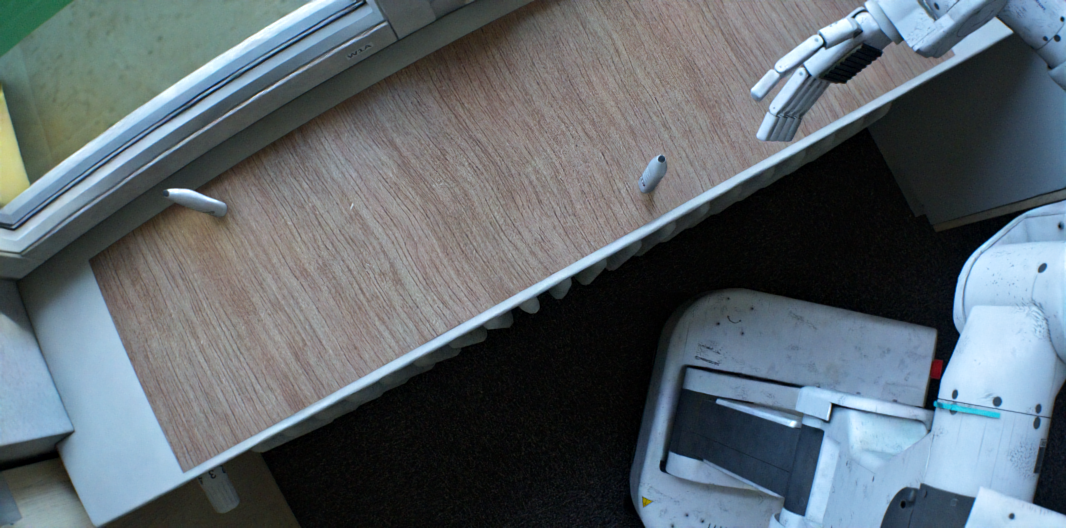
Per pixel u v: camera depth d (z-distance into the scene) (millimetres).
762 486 1105
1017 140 1276
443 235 998
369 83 1013
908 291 1819
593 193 1000
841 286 1821
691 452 1358
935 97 1481
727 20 1015
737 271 1824
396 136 1007
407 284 994
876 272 1822
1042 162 1230
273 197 1002
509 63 1012
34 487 933
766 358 1435
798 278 1822
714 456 1272
